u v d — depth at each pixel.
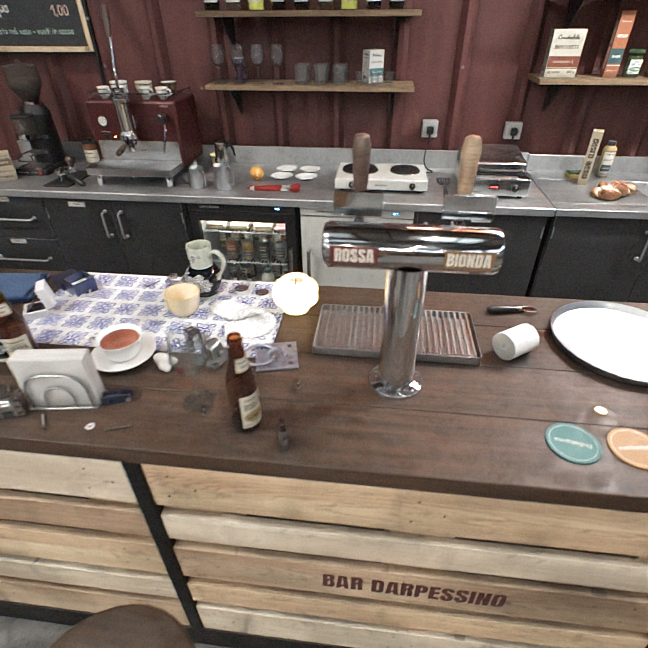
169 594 1.283
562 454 0.841
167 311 1.251
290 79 2.565
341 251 0.795
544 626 1.139
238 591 1.219
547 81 2.187
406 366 0.939
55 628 1.502
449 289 2.482
